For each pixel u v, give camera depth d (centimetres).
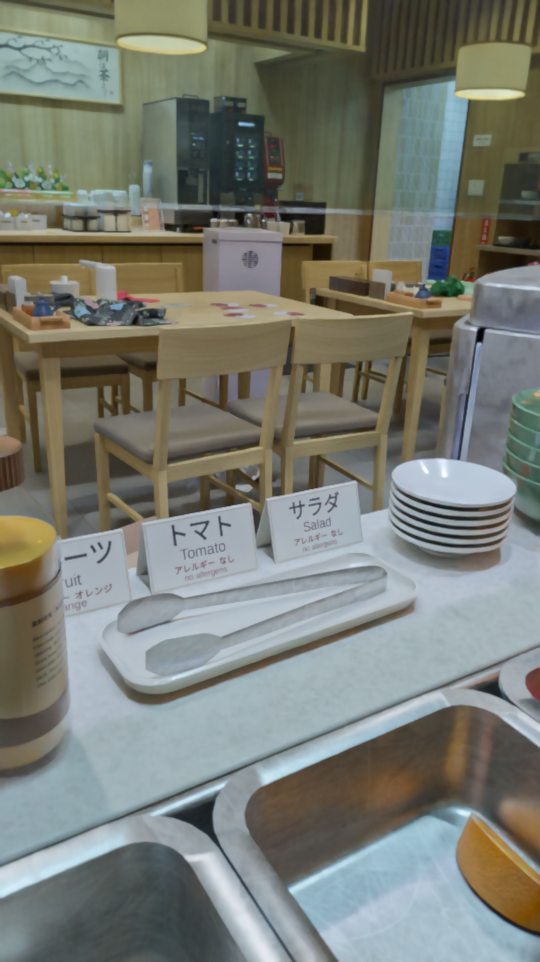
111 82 550.4
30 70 519.9
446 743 39.0
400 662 44.3
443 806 39.9
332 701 40.7
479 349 155.5
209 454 259.8
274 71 615.6
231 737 37.6
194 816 33.5
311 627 46.7
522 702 38.7
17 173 538.5
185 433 221.7
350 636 46.8
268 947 25.5
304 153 655.0
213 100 596.6
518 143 550.1
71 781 34.4
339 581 51.5
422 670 43.7
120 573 49.2
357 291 328.7
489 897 34.3
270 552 57.4
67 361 307.7
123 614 44.1
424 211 728.0
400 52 628.0
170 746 36.9
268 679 42.3
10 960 28.0
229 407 257.3
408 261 432.0
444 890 35.2
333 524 58.2
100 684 41.3
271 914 26.7
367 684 42.2
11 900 27.2
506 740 37.4
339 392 378.7
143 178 557.1
